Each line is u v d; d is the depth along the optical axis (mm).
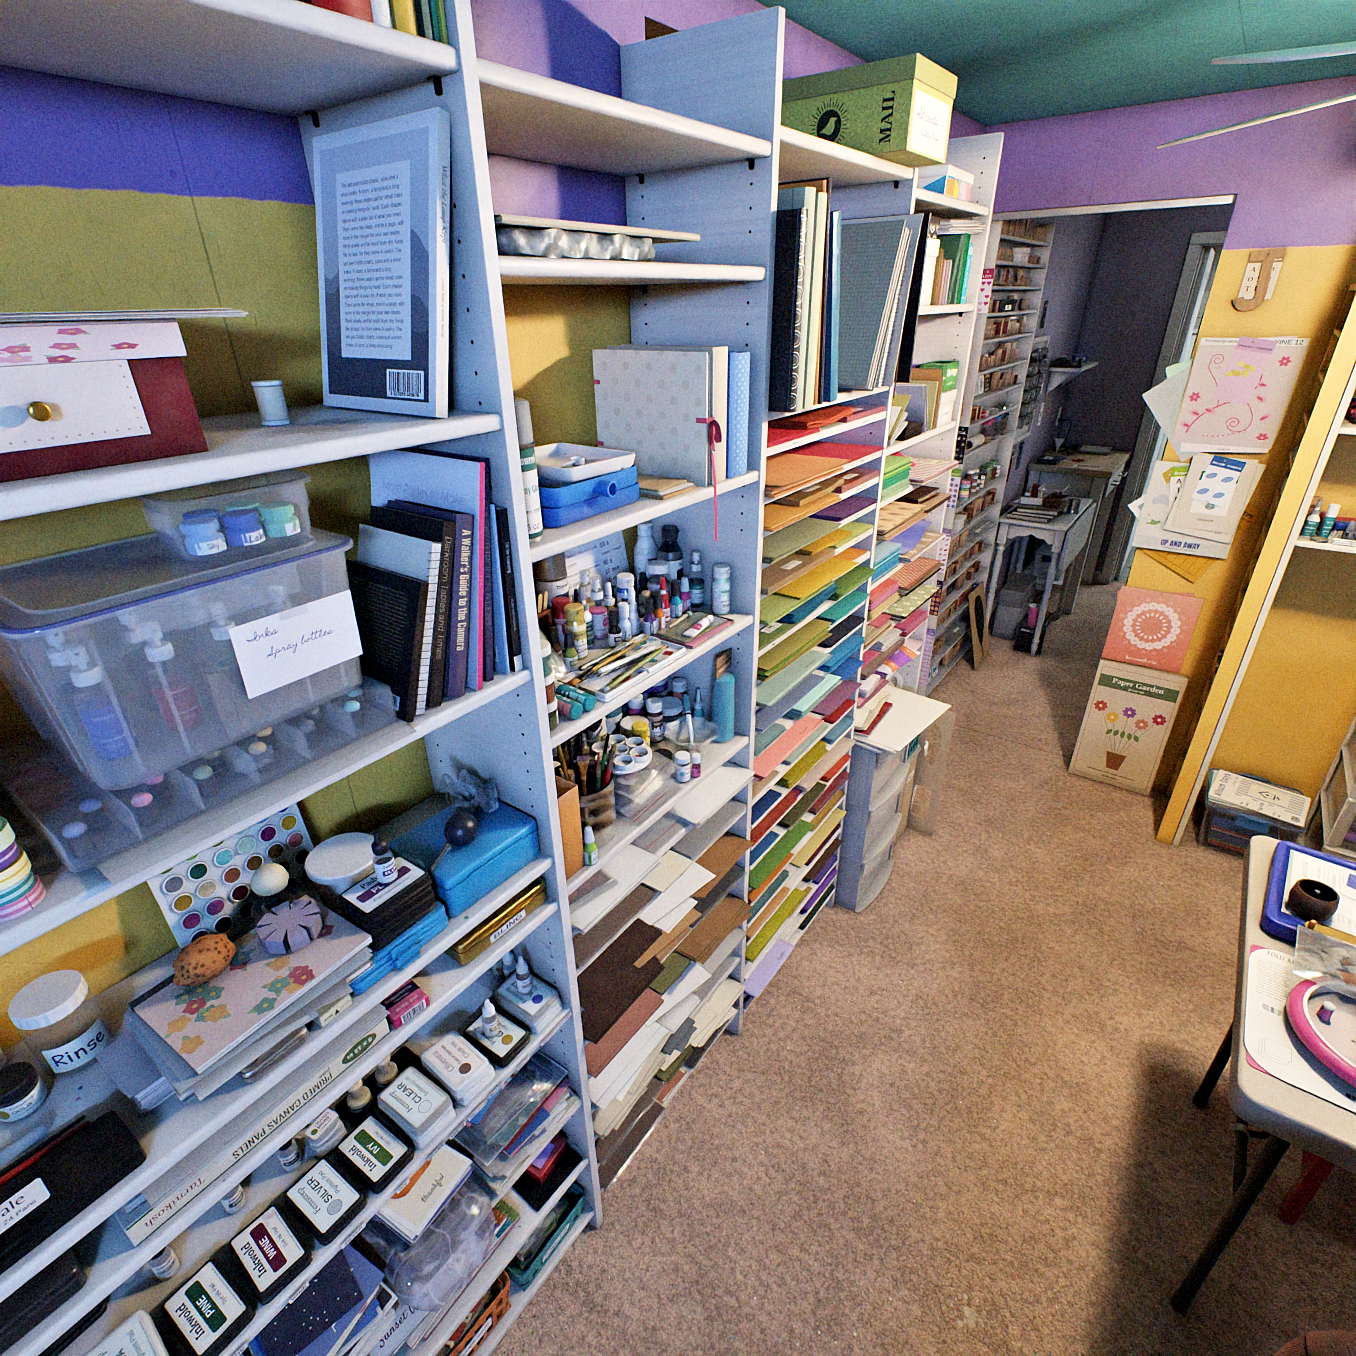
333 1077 907
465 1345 1370
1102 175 2383
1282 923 1363
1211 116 2187
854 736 2195
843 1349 1430
